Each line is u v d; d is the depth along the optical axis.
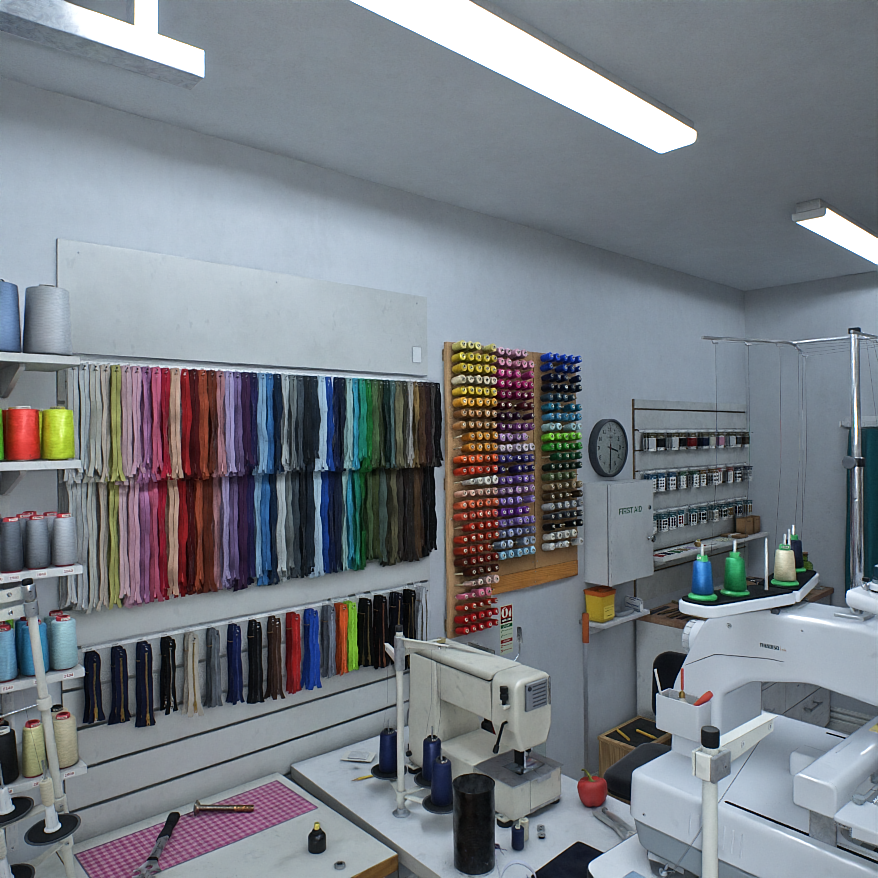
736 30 1.542
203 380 1.966
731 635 1.363
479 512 2.687
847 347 4.011
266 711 2.158
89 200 1.841
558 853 1.717
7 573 1.500
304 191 2.285
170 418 1.907
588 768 3.056
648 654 3.494
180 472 1.916
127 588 1.855
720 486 4.170
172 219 1.991
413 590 2.499
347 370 2.380
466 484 2.674
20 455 1.520
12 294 1.523
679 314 3.896
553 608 3.131
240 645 2.050
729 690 1.362
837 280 4.046
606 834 1.796
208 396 1.976
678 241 3.284
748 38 1.573
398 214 2.549
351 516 2.345
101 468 1.781
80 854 1.734
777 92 1.829
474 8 1.379
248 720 2.132
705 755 0.866
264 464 2.088
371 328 2.442
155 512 1.901
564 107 1.916
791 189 2.575
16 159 1.725
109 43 1.134
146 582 1.886
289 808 1.958
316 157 2.248
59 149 1.791
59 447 1.569
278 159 2.221
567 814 1.896
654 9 1.465
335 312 2.342
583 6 1.454
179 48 1.213
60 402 1.788
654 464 3.673
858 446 1.251
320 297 2.302
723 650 1.371
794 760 1.315
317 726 2.281
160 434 1.882
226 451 2.015
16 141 1.725
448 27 1.407
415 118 1.977
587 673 3.055
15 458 1.518
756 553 4.407
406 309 2.548
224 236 2.097
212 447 1.978
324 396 2.230
